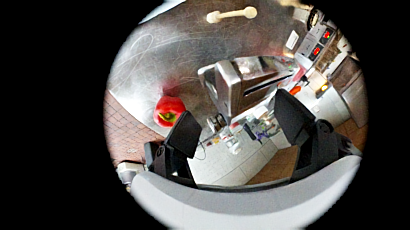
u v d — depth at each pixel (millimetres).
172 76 122
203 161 2341
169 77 118
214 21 67
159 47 62
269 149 3256
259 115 380
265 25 118
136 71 56
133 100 80
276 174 1714
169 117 123
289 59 111
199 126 81
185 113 64
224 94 87
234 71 66
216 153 2641
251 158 2845
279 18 100
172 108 124
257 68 77
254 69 75
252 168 2609
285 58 105
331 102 1102
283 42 196
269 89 125
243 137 3304
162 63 87
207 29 86
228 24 93
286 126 52
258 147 3197
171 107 122
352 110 463
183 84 156
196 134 72
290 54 286
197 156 2376
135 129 685
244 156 2834
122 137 467
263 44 177
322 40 440
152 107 132
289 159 1947
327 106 1226
